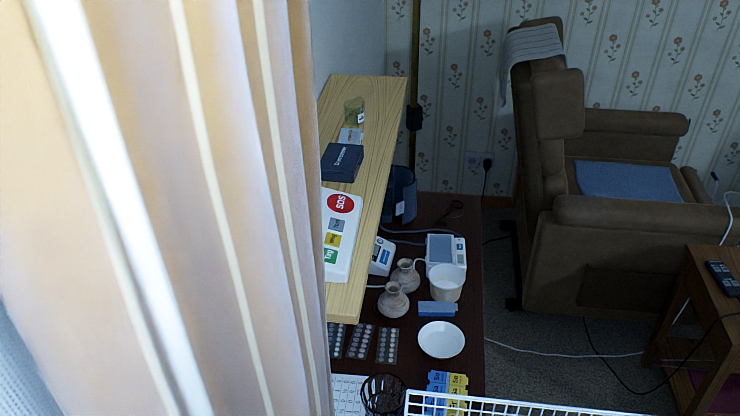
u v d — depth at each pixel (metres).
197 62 0.255
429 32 2.445
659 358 2.157
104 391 0.250
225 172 0.293
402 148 2.825
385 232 1.555
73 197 0.196
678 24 2.273
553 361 2.157
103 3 0.250
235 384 0.421
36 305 0.211
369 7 1.994
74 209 0.198
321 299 0.675
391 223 1.586
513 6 2.326
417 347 1.235
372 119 1.206
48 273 0.206
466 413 1.102
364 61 1.969
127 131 0.291
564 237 1.964
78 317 0.223
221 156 0.286
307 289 0.505
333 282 0.812
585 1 2.272
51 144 0.183
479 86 2.564
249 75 0.359
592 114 2.415
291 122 0.408
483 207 2.952
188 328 0.386
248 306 0.359
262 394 0.418
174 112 0.275
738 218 1.826
